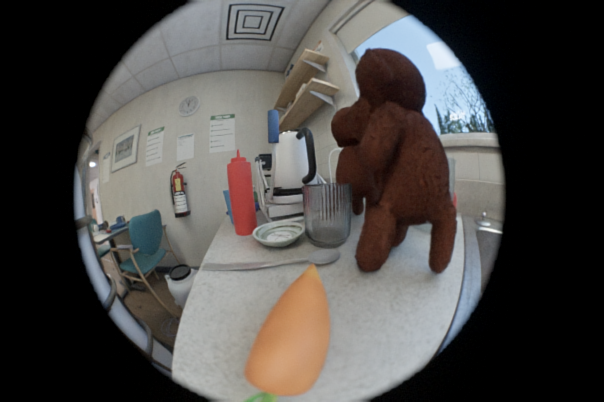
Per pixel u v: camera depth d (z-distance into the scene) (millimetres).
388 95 78
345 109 220
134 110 554
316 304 57
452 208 53
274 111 227
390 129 70
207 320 62
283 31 558
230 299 94
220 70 962
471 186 94
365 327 52
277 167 399
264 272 142
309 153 314
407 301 56
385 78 56
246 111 1186
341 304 83
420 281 67
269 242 181
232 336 53
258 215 428
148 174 842
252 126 1231
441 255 54
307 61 541
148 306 363
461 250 54
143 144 757
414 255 109
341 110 232
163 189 943
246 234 259
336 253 158
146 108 663
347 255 158
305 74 689
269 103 1261
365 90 97
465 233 68
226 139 1152
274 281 125
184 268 678
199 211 1120
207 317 65
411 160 70
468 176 105
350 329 55
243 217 254
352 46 352
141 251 439
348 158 243
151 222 601
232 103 1117
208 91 985
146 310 304
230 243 224
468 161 97
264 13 296
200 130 1037
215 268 139
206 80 940
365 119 111
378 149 78
